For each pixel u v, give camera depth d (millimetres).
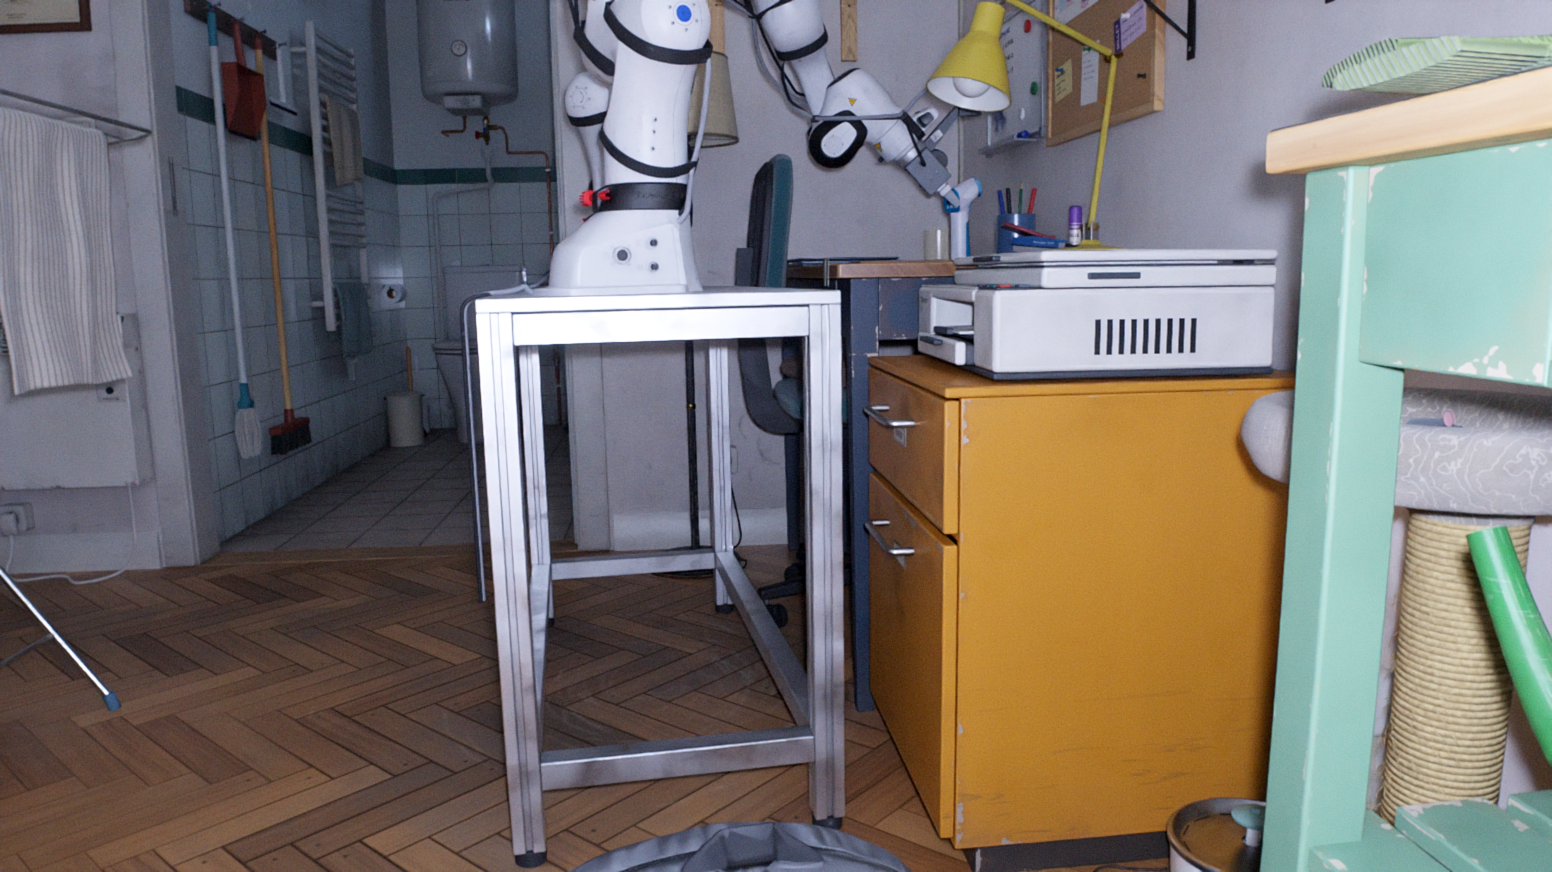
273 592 2444
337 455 3959
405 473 3939
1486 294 437
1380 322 508
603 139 1330
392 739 1643
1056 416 1138
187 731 1674
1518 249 418
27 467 2505
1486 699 778
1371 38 1096
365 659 1999
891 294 1615
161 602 2373
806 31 1825
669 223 1315
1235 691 1214
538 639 1698
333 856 1301
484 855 1304
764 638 1686
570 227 2632
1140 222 1685
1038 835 1218
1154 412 1149
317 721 1713
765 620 1774
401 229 4977
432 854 1306
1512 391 925
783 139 2666
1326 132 506
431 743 1628
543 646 1665
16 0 2414
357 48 4368
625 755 1278
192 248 2783
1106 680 1195
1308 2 1205
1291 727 579
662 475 2773
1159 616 1189
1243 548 1186
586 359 2689
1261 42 1309
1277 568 1195
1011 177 2322
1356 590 549
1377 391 532
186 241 2661
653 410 2743
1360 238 518
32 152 1359
